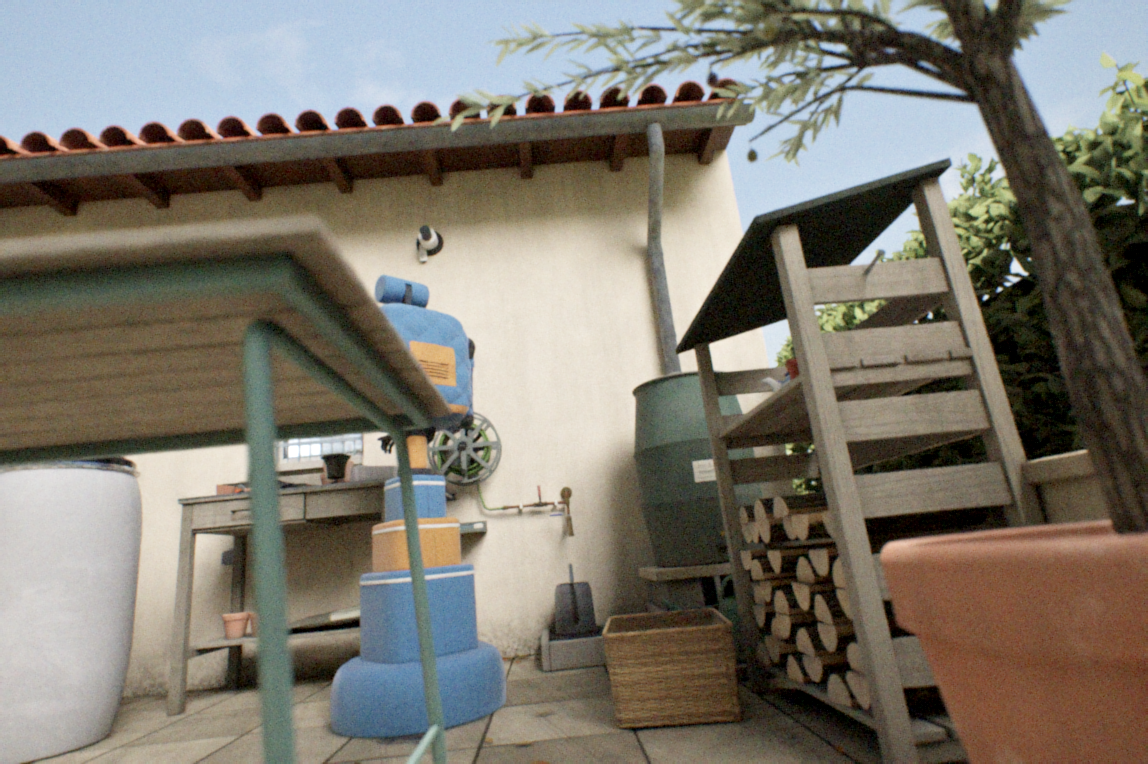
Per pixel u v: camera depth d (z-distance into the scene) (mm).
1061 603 441
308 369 580
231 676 2731
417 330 2150
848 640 1277
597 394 3218
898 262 1323
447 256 3439
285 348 524
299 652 2865
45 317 522
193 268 452
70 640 1909
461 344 2269
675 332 3221
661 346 3293
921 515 1225
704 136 3452
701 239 3473
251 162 3120
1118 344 583
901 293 1303
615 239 3471
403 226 3491
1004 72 690
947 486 1189
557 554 2991
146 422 875
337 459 2591
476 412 2977
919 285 1308
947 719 1115
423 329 2170
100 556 2029
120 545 2103
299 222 434
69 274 450
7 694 1795
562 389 3225
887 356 1255
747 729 1457
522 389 3224
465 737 1627
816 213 1349
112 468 2149
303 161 3369
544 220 3504
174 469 3102
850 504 1169
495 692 1884
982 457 1872
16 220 3495
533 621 2906
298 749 1672
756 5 782
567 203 3535
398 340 661
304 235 437
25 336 555
